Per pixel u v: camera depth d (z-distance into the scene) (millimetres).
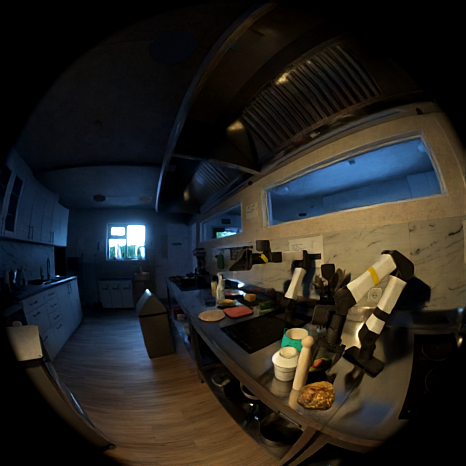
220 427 556
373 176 1813
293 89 566
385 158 1226
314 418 176
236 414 593
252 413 596
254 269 1533
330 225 864
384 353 303
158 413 589
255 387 381
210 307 1185
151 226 3611
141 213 3473
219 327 830
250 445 370
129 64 292
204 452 285
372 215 618
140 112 807
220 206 2214
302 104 613
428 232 315
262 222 1439
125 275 3165
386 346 334
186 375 1185
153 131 1102
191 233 4029
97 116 610
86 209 2608
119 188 2036
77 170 1123
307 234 1022
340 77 341
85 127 638
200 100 794
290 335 569
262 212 1435
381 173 1635
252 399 726
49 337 537
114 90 455
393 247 509
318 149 871
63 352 680
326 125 655
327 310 419
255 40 272
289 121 783
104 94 435
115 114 703
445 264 207
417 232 378
